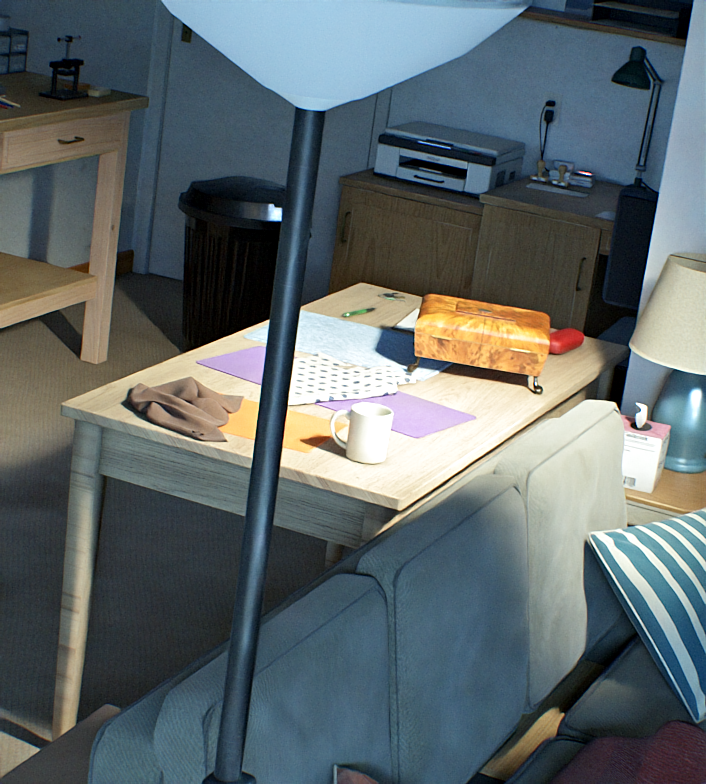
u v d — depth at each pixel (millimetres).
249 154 7541
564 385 4369
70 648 3941
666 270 4281
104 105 6159
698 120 4428
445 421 3994
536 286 6445
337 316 4674
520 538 3336
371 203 6802
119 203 6481
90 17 7161
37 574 4876
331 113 7363
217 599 4877
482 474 3379
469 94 7120
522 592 3334
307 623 2668
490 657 3253
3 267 6465
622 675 3704
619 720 3509
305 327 4527
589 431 3729
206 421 3734
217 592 4918
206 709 2410
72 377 6432
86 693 4299
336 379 4157
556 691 3914
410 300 4915
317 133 1611
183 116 7622
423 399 4119
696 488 4284
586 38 6898
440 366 4367
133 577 4938
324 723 2658
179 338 7031
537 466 3468
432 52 1513
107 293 6551
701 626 3587
